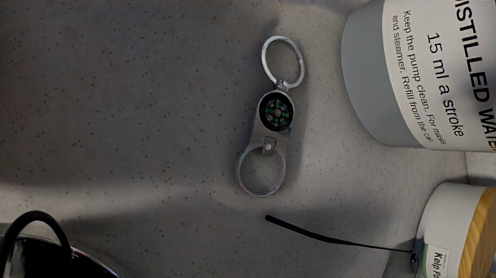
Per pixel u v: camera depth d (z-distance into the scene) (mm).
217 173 126
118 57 108
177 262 119
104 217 106
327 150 152
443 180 216
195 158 122
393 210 180
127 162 110
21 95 91
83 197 103
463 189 182
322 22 151
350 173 160
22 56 90
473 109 84
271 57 137
